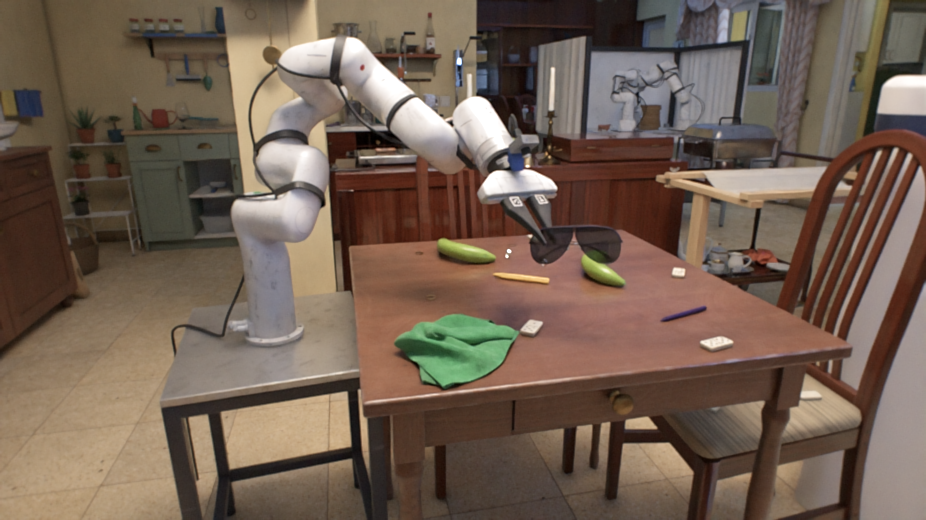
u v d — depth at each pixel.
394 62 4.355
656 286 1.118
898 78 1.218
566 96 4.293
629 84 4.351
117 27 3.896
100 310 2.947
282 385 1.019
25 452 1.790
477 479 1.662
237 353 1.126
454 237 1.799
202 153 3.866
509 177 0.911
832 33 4.882
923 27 7.517
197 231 4.117
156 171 3.844
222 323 1.271
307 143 1.160
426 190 1.765
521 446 1.815
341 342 1.174
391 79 1.068
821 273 1.292
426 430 0.798
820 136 5.083
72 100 3.967
